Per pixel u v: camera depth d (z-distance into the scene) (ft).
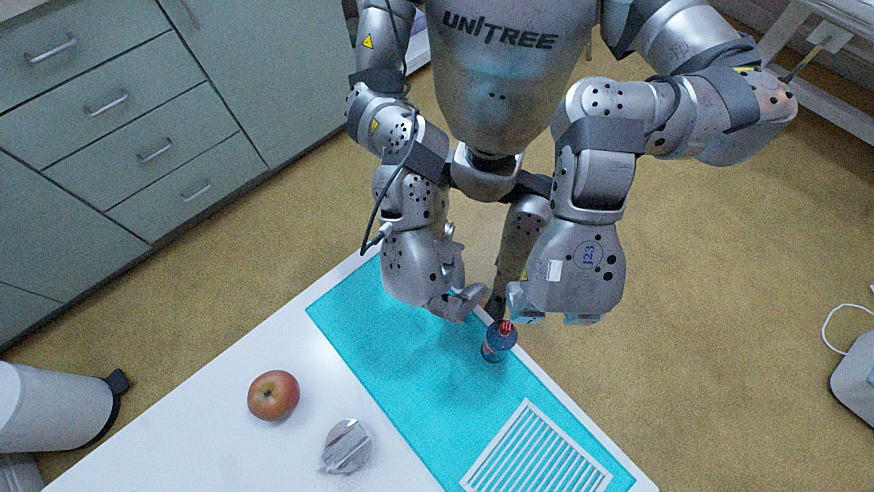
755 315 4.577
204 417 1.888
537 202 2.554
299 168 5.551
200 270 4.926
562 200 1.042
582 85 1.034
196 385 1.950
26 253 3.760
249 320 4.650
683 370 4.336
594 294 1.110
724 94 1.007
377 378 1.945
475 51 1.598
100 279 4.514
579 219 1.023
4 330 4.146
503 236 2.842
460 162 2.466
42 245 3.810
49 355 4.516
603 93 1.000
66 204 3.700
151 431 1.866
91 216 3.940
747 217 5.112
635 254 4.921
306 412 1.890
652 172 5.427
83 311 4.729
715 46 1.164
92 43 3.022
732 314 4.586
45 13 2.738
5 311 4.012
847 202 5.181
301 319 2.080
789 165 5.438
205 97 3.896
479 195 2.596
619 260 1.087
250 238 5.102
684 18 1.214
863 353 4.060
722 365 4.351
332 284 2.159
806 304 4.621
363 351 2.000
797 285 4.719
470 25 1.522
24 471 3.897
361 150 5.665
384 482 1.764
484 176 2.441
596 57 6.369
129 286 4.853
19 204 3.436
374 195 1.349
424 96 6.078
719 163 1.180
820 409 4.150
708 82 1.035
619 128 0.983
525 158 5.560
